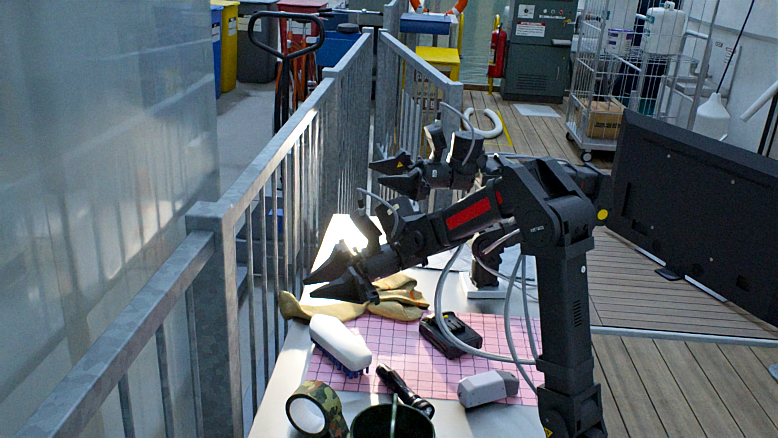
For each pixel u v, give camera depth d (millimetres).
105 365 570
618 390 2413
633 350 2669
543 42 6862
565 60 6917
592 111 4922
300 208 1551
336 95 1882
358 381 1094
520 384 1113
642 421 2258
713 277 3103
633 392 2407
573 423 827
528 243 809
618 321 2877
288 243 1629
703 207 3118
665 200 3339
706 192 3092
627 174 3577
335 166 1967
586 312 830
